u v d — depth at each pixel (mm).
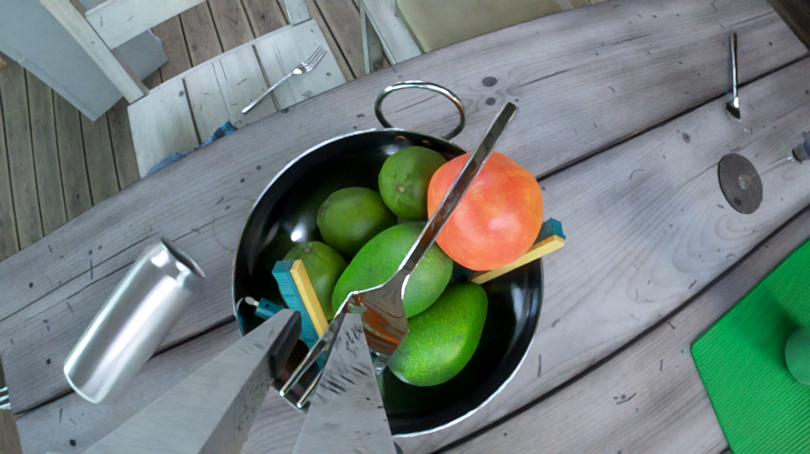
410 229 328
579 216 431
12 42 854
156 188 424
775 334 400
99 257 404
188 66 1318
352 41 1347
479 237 276
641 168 447
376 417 92
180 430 79
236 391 97
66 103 1283
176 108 776
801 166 461
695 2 519
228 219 419
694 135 461
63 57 984
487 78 464
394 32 826
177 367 383
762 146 464
